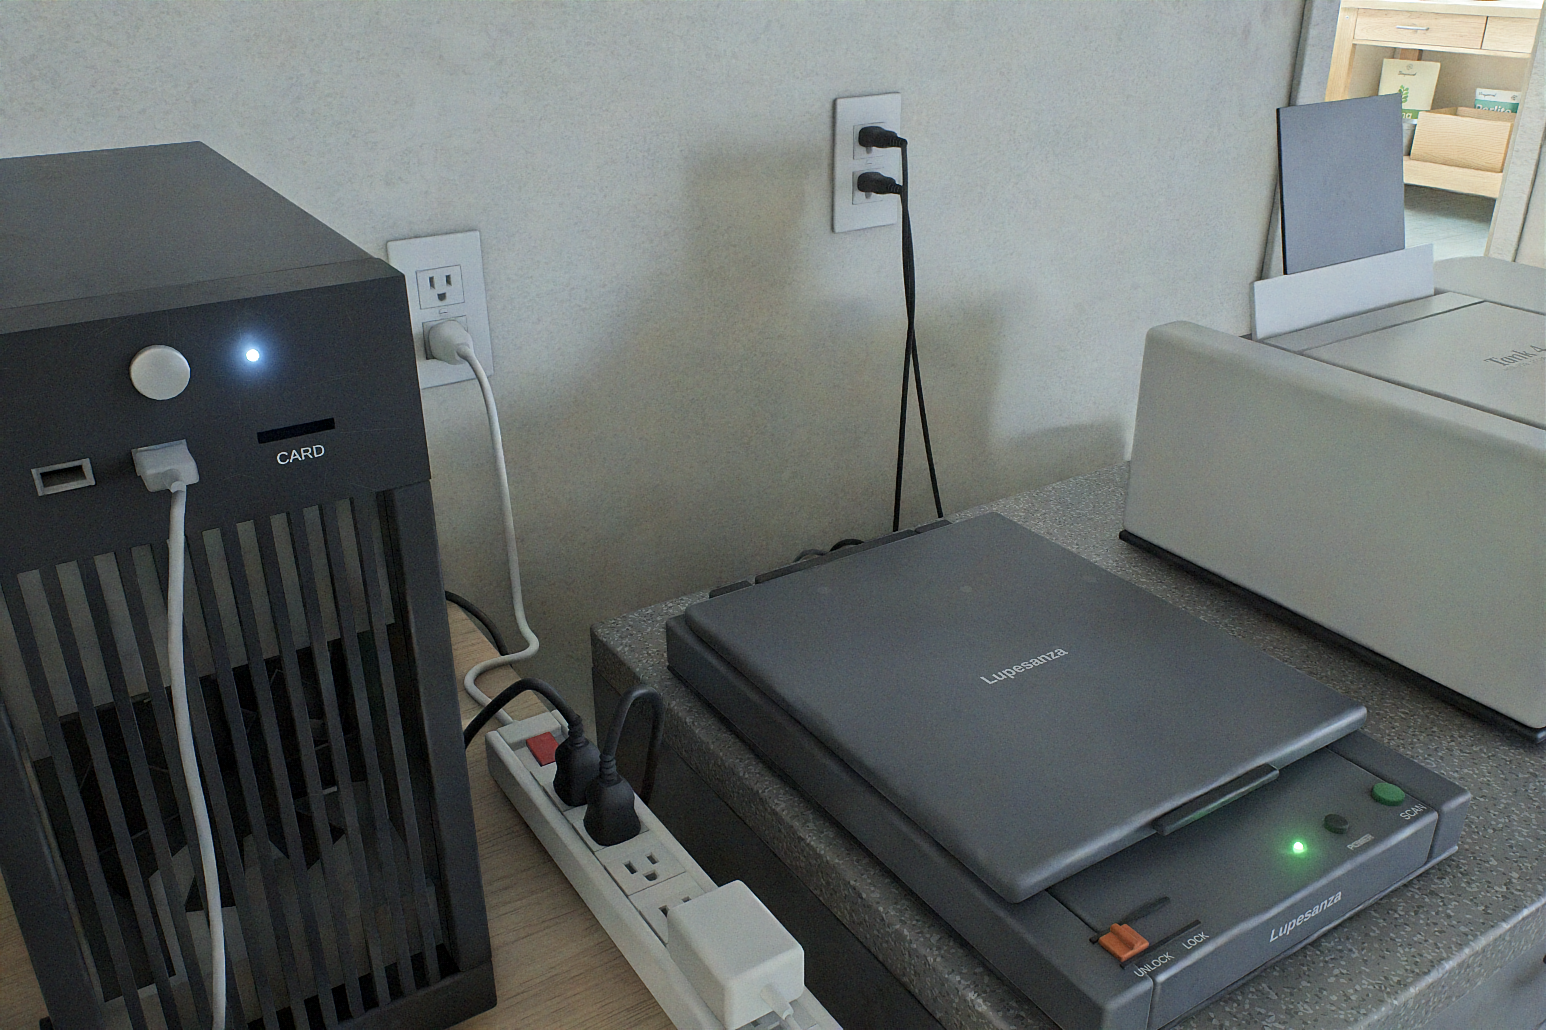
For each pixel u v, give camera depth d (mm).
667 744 884
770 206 1092
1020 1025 611
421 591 508
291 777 556
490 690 877
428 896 594
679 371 1102
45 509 422
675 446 1128
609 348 1057
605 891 655
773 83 1051
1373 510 857
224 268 468
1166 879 636
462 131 928
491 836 739
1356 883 656
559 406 1051
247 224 534
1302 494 902
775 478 1202
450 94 914
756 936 582
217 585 487
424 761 548
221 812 496
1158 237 1370
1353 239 1010
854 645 801
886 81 1111
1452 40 5259
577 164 984
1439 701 858
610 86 976
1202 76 1319
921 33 1112
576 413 1062
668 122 1013
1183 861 647
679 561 1176
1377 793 690
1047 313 1320
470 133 931
